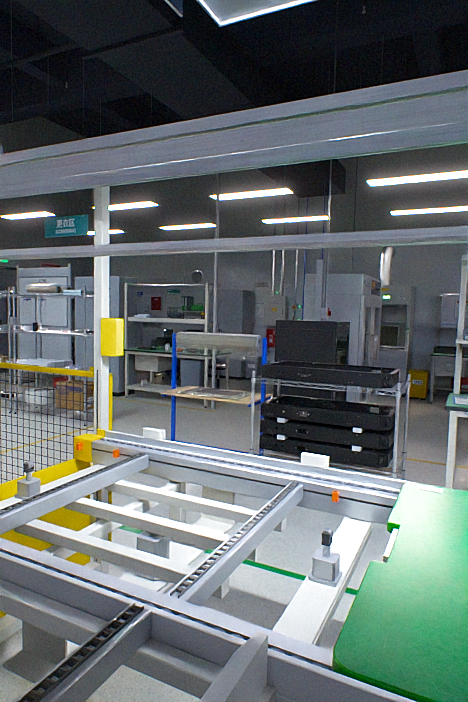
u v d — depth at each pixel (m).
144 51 4.197
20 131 9.783
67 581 0.975
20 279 8.139
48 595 1.003
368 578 1.001
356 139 1.161
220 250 1.062
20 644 1.922
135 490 1.745
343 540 1.457
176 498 1.665
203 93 4.975
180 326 10.745
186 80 4.705
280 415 3.587
